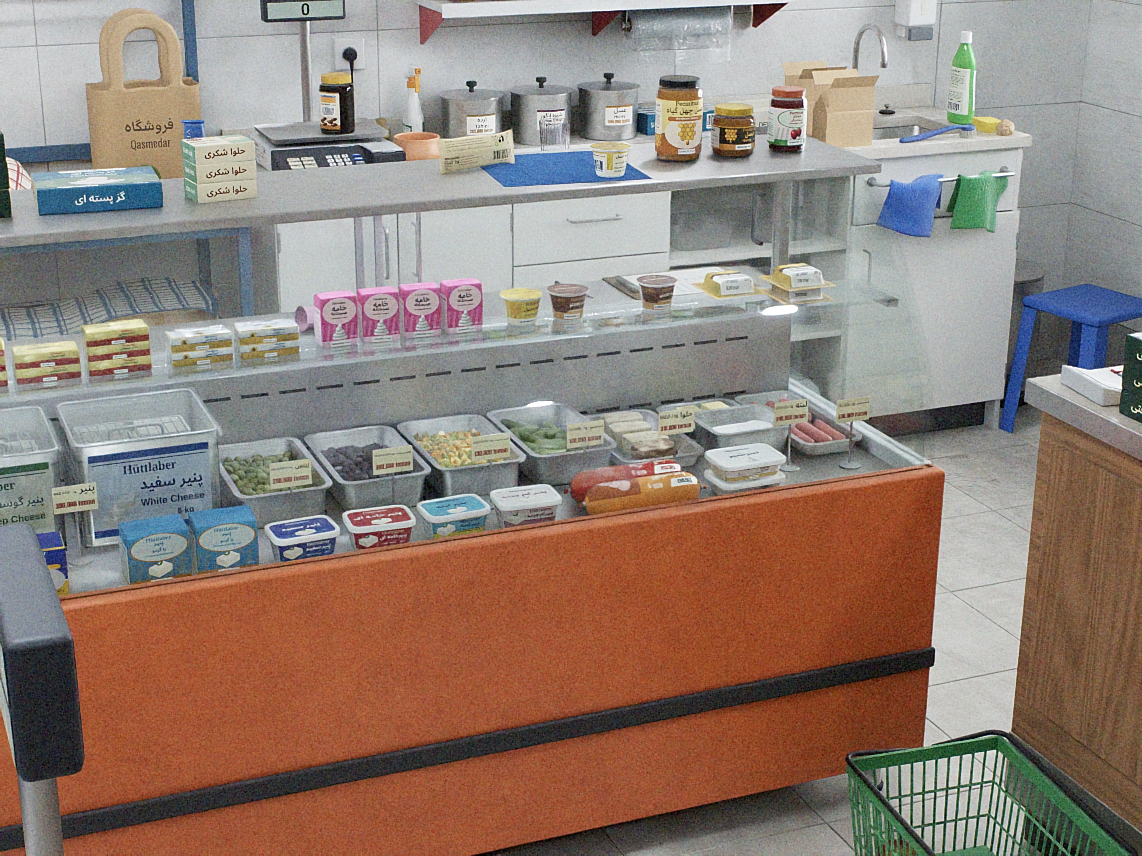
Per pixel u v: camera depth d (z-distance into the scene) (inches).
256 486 126.75
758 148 138.98
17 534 55.17
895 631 134.16
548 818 127.55
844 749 135.85
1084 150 236.54
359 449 132.81
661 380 144.22
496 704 122.97
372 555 116.61
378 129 190.35
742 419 140.22
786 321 146.92
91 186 117.38
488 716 123.02
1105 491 119.56
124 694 112.44
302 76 191.43
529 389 140.03
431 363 136.23
